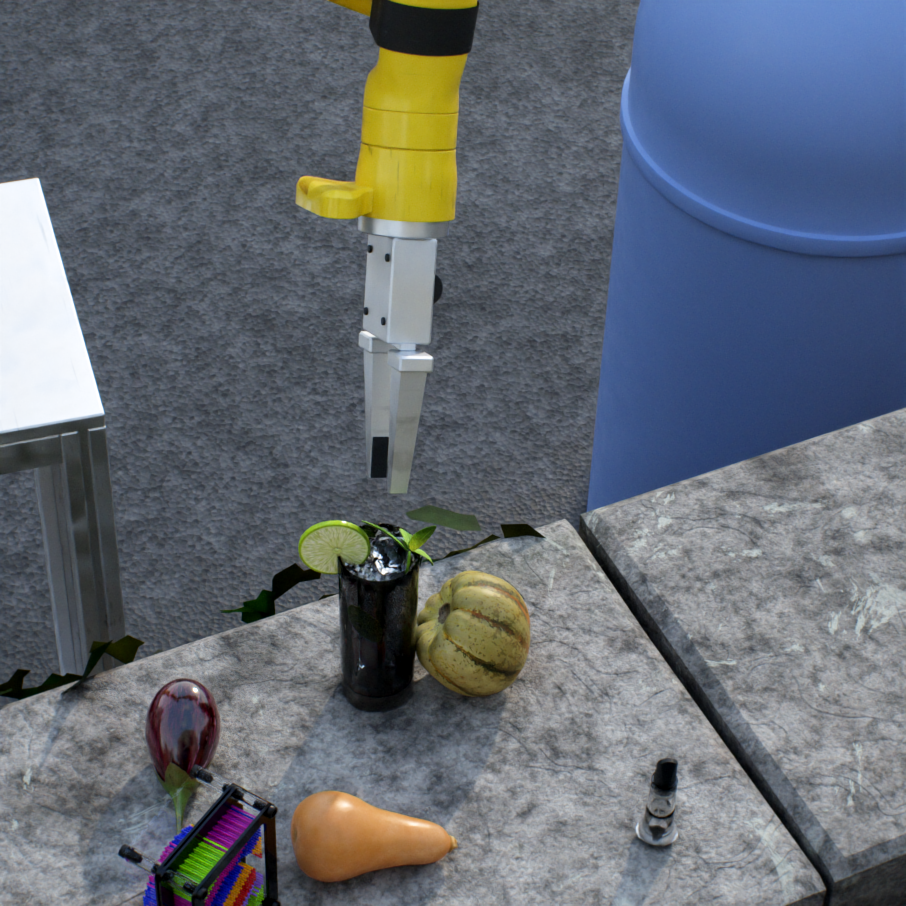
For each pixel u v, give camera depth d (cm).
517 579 200.7
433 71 172.8
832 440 213.7
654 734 189.7
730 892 179.0
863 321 275.0
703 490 208.9
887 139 257.3
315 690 191.5
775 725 190.4
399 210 174.6
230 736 187.9
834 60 254.1
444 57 172.7
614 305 297.9
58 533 261.5
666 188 272.5
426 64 172.4
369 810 176.4
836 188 261.3
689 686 196.3
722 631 197.4
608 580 202.1
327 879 175.5
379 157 174.6
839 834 182.8
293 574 201.6
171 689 183.2
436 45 171.9
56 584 266.8
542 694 192.0
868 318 274.8
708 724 191.3
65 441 210.8
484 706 190.8
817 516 207.0
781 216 265.4
